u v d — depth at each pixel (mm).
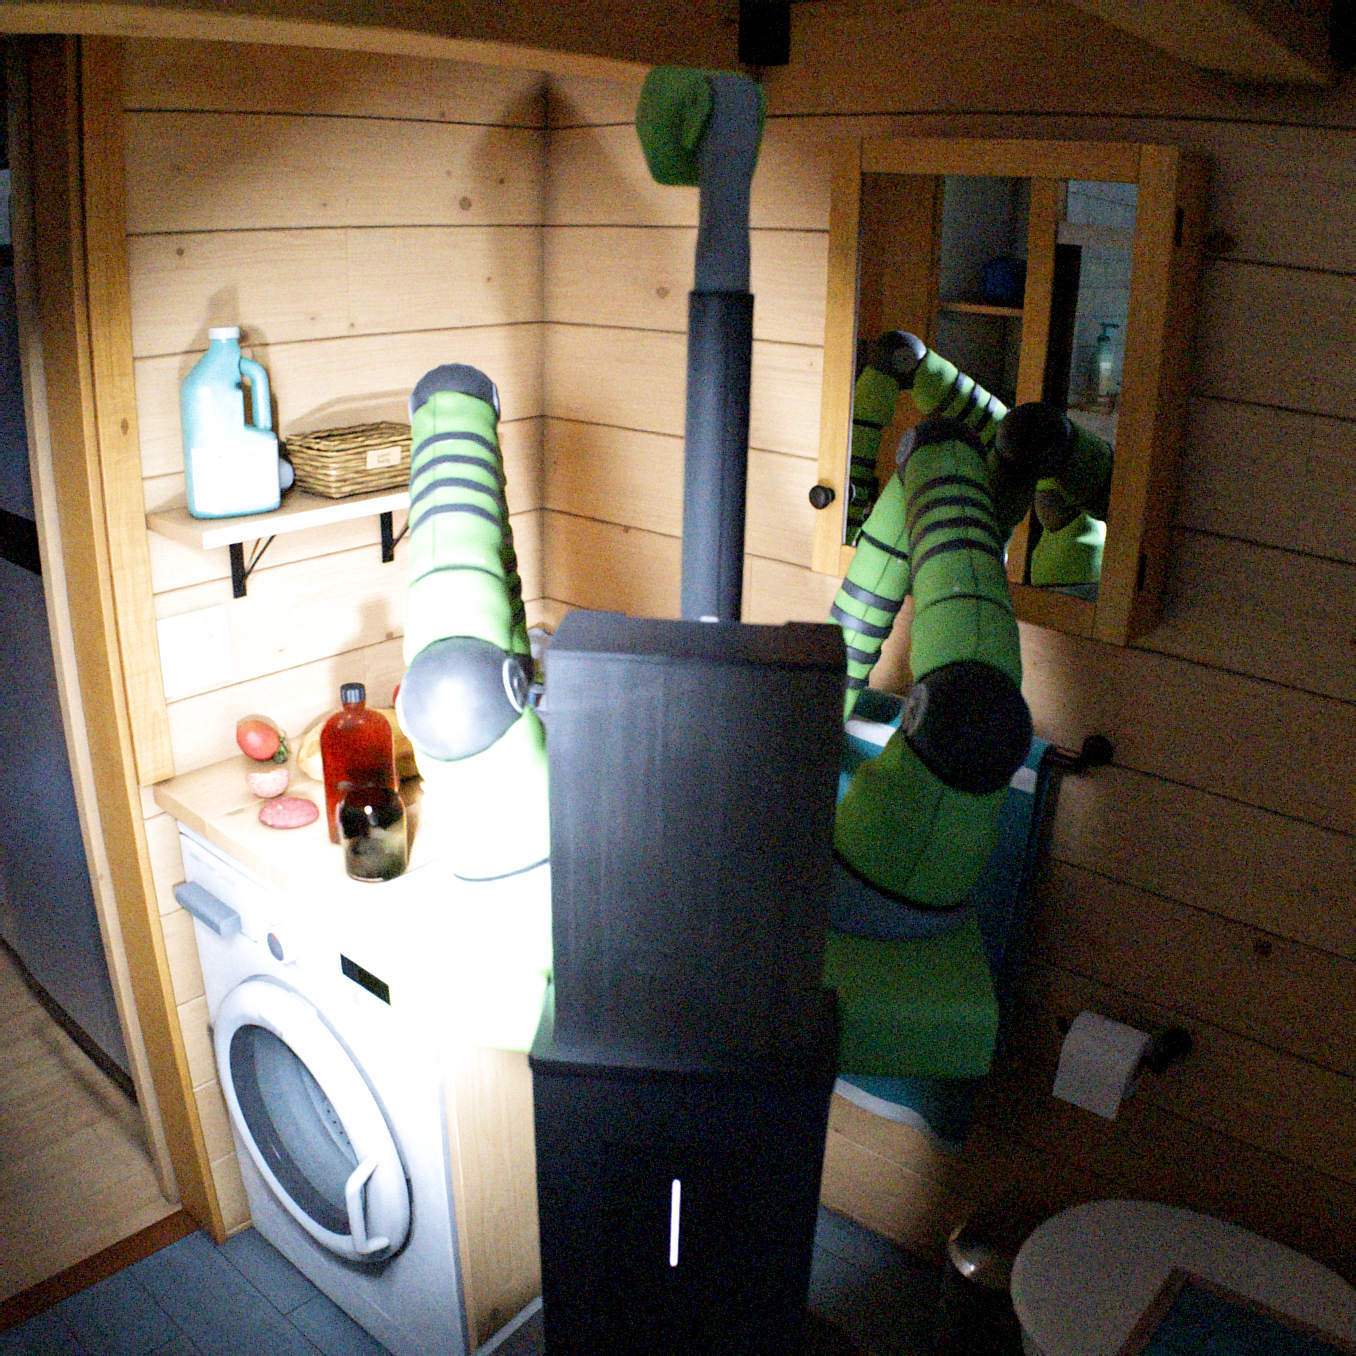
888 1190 2084
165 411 1616
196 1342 1815
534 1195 1621
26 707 2041
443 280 1919
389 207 1803
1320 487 1344
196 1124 1936
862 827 1131
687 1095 956
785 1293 1026
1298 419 1341
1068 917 1719
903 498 1409
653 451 2015
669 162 932
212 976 1837
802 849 889
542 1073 961
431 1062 1450
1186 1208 1574
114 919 1894
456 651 1136
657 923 921
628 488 2072
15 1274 1903
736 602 1007
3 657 2068
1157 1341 934
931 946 1113
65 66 1363
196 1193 2020
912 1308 1957
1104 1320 1381
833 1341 1593
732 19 1619
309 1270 1938
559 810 896
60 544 1682
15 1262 1930
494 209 1956
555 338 2095
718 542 981
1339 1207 1523
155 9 1028
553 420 2148
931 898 1123
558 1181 1001
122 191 1464
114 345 1519
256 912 1655
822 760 864
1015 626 1165
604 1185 998
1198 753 1531
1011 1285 1460
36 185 1483
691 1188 988
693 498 975
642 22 1497
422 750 1159
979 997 1035
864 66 1582
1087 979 1723
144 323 1557
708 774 875
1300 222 1276
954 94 1511
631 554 2105
